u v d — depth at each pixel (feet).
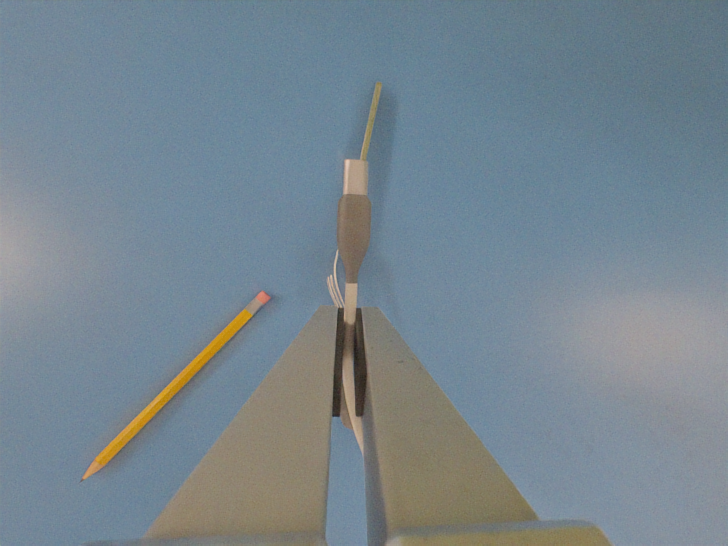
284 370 0.204
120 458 0.583
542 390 0.700
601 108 0.863
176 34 0.754
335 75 0.784
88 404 0.593
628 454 0.696
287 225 0.700
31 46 0.706
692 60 0.935
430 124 0.790
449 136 0.790
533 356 0.712
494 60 0.850
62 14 0.729
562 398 0.702
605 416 0.706
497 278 0.736
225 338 0.622
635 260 0.788
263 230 0.692
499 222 0.763
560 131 0.833
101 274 0.637
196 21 0.766
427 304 0.705
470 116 0.809
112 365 0.609
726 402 0.747
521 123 0.823
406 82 0.805
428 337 0.692
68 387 0.594
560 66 0.873
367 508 0.184
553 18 0.902
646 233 0.806
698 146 0.878
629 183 0.828
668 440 0.713
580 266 0.767
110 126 0.694
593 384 0.716
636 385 0.728
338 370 0.225
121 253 0.649
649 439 0.708
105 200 0.664
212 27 0.768
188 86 0.733
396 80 0.802
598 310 0.751
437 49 0.835
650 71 0.908
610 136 0.849
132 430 0.573
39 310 0.612
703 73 0.931
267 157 0.724
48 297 0.618
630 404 0.718
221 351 0.637
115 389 0.602
